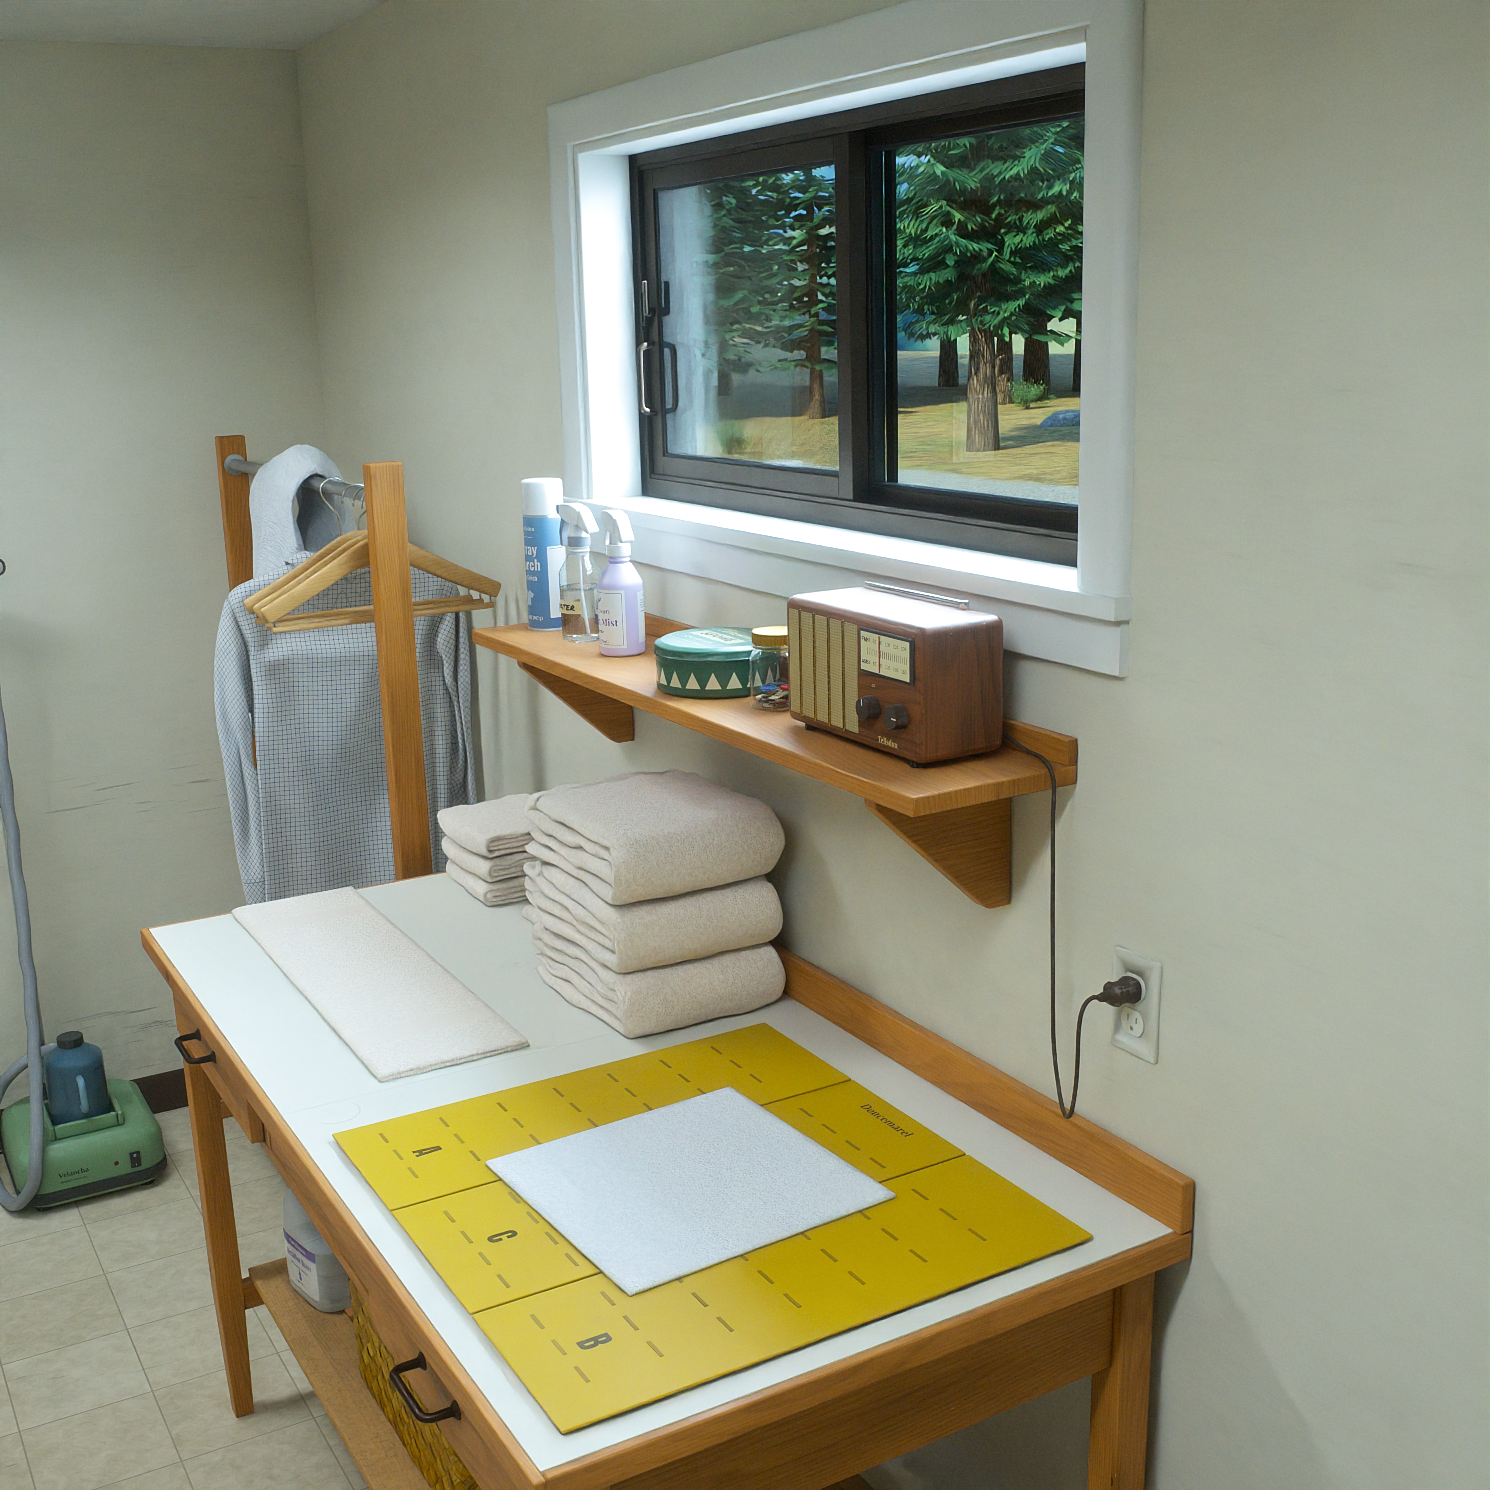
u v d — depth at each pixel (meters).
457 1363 1.573
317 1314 2.776
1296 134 1.445
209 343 3.815
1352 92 1.388
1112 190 1.625
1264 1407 1.711
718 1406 1.503
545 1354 1.568
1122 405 1.662
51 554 3.736
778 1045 2.224
